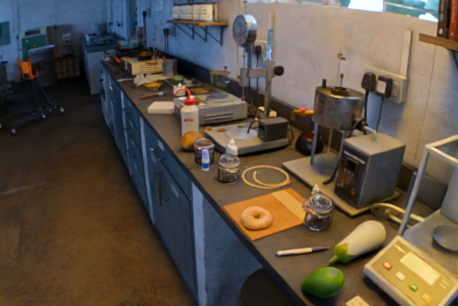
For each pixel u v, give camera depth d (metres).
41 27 6.226
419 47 0.880
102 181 2.745
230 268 1.400
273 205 0.953
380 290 0.643
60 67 6.787
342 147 0.917
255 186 1.049
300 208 0.940
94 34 6.647
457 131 0.822
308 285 0.627
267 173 1.137
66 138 3.618
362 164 0.853
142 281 1.747
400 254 0.639
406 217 0.650
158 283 1.742
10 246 1.875
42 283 1.630
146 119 1.639
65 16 6.921
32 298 1.511
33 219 2.182
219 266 1.362
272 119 1.280
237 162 1.042
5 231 2.011
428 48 0.849
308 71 1.416
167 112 1.686
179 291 1.697
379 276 0.624
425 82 0.895
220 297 1.461
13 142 3.515
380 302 0.611
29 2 6.290
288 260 0.749
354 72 1.173
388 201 0.975
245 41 1.123
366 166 0.842
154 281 1.754
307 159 1.197
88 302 1.559
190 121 1.370
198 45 2.466
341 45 1.197
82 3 6.981
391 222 0.873
